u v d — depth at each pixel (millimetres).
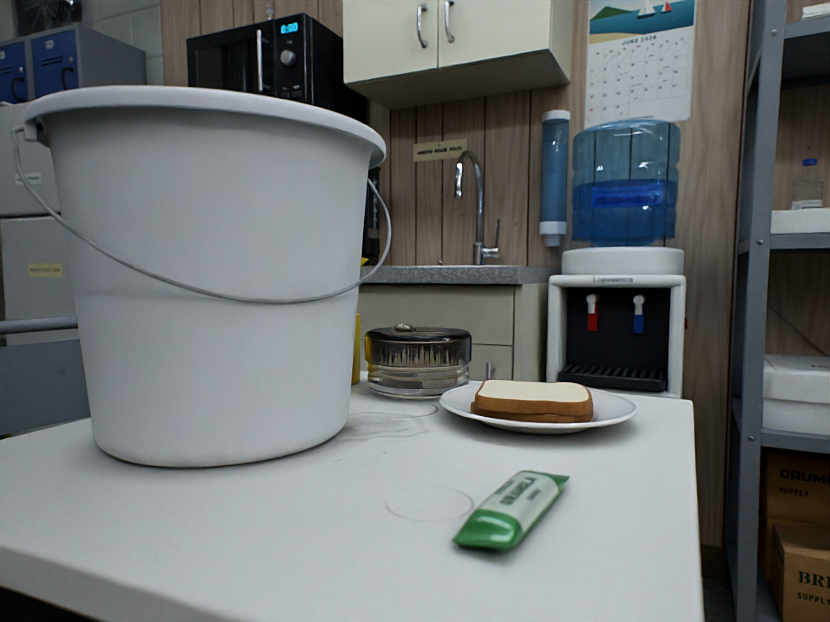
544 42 1515
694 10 1623
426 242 2025
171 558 310
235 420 440
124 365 434
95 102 386
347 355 521
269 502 383
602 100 1740
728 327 1639
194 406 432
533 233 1859
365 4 1733
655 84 1675
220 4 2347
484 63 1607
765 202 1229
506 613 260
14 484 422
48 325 926
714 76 1615
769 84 1214
